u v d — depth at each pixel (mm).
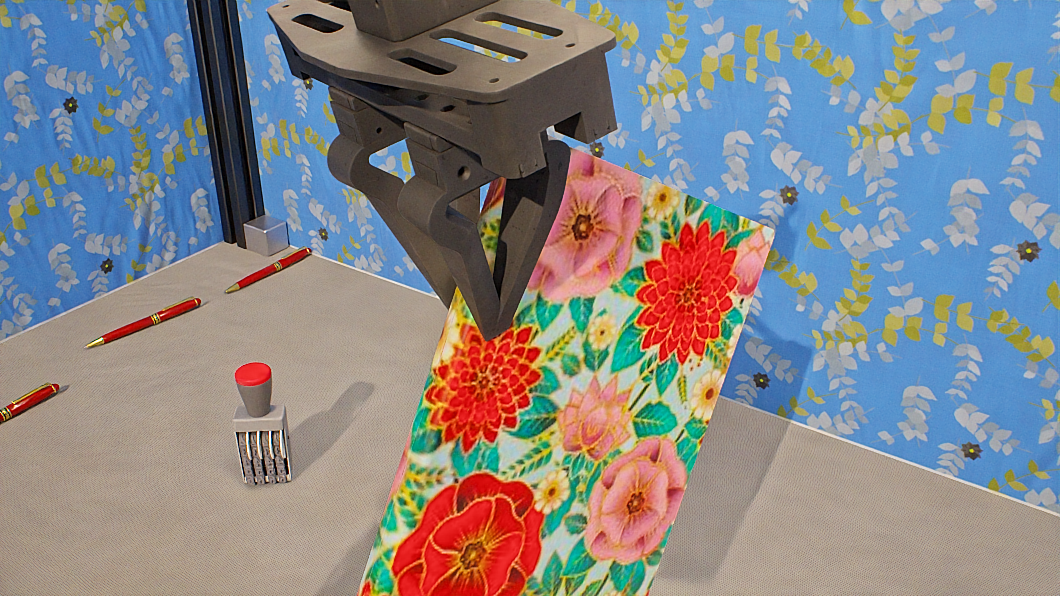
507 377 363
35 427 907
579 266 370
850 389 875
